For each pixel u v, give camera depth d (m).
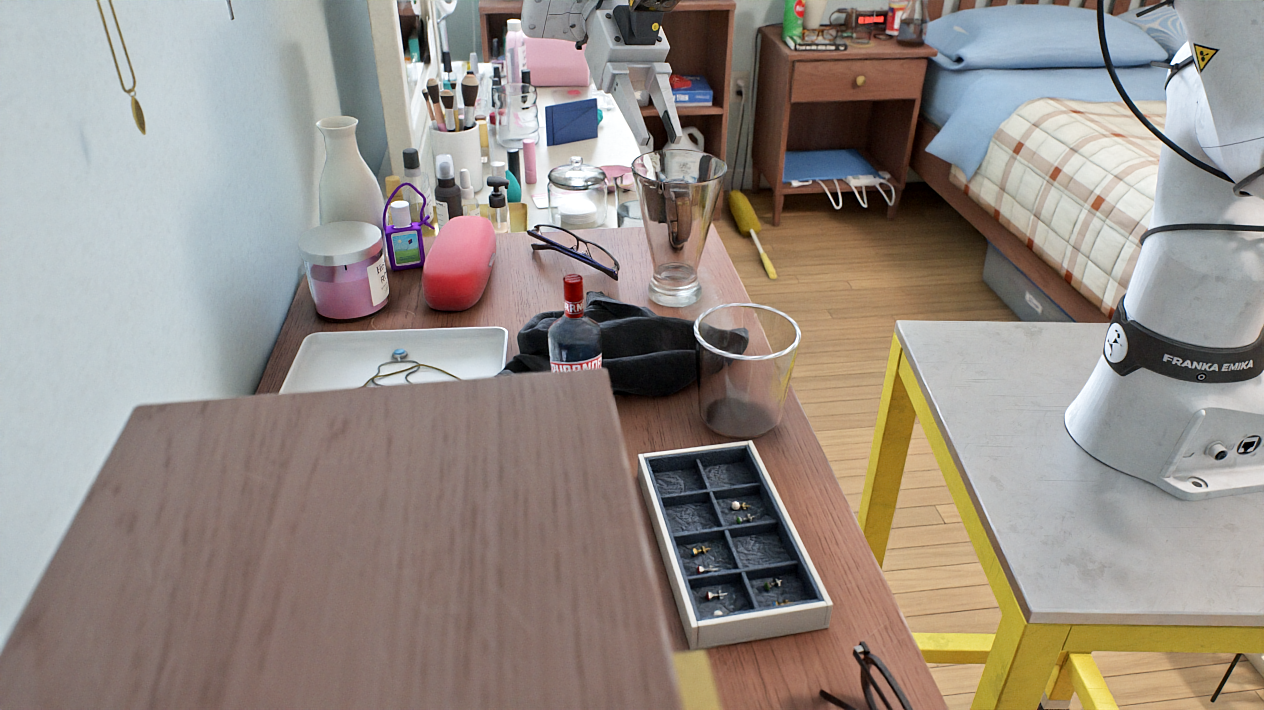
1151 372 0.790
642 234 1.060
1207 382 0.769
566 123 1.603
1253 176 0.631
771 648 0.549
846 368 2.365
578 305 0.639
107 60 0.566
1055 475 0.824
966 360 0.991
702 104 2.959
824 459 0.705
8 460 0.435
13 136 0.457
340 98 1.284
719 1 2.746
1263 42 0.616
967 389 0.942
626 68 0.818
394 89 1.251
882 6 3.132
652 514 0.634
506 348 0.808
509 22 1.794
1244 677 1.547
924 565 1.763
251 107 0.860
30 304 0.463
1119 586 0.709
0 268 0.439
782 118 2.919
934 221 3.190
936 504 1.915
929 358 0.993
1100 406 0.841
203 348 0.698
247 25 0.864
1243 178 0.651
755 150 3.287
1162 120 2.349
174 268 0.651
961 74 2.791
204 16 0.746
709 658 0.542
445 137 1.351
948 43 2.942
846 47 2.793
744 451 0.684
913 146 3.109
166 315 0.632
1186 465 0.809
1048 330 1.048
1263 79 0.617
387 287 0.896
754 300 2.677
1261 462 0.823
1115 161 2.080
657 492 0.637
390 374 0.791
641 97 2.924
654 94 0.839
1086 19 2.821
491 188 1.435
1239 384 0.777
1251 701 1.506
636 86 0.864
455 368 0.802
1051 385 0.950
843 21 3.142
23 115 0.467
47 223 0.484
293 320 0.879
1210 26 0.640
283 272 0.935
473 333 0.838
